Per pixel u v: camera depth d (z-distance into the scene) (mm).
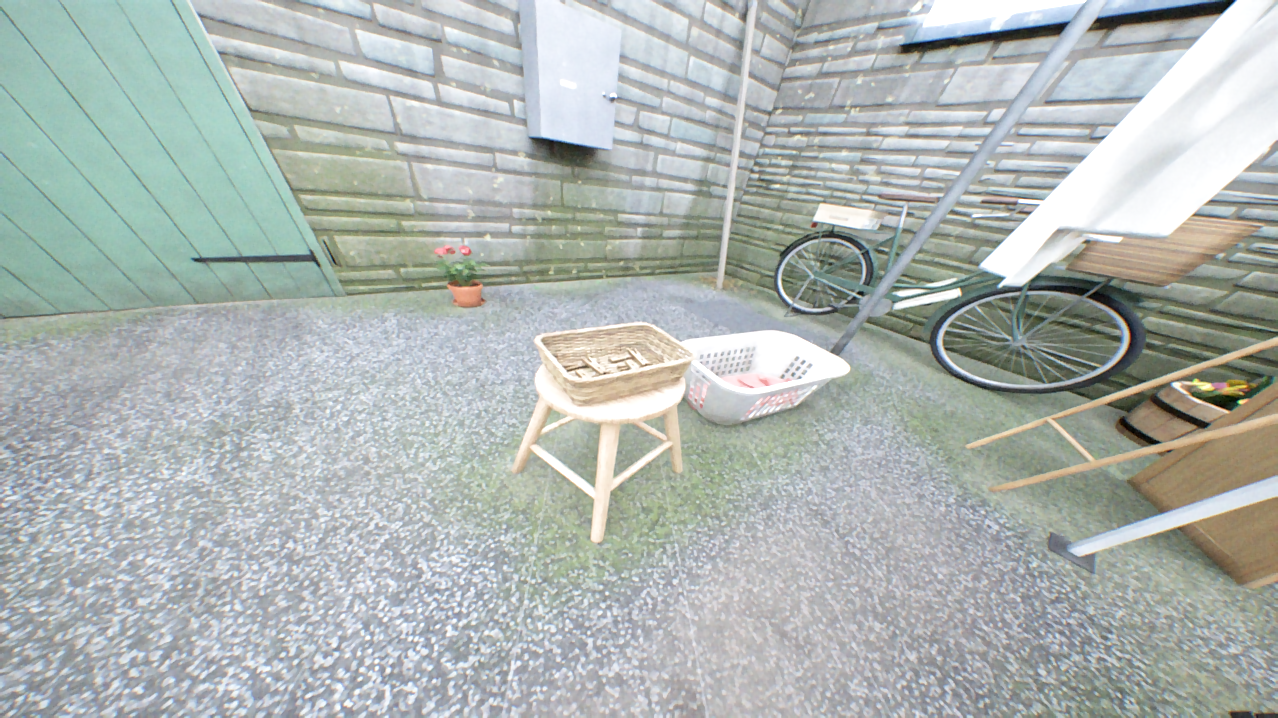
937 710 564
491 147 1650
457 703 500
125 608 547
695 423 1162
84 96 1006
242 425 904
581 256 2342
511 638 576
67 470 735
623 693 533
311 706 479
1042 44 1494
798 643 624
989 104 1671
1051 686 615
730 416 1115
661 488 898
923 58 1780
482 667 539
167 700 467
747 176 2727
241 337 1268
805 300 2739
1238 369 1417
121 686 473
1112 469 1238
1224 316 1400
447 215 1734
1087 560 863
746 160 2612
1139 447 1400
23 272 1143
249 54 1113
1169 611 774
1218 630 749
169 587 578
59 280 1194
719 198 2719
